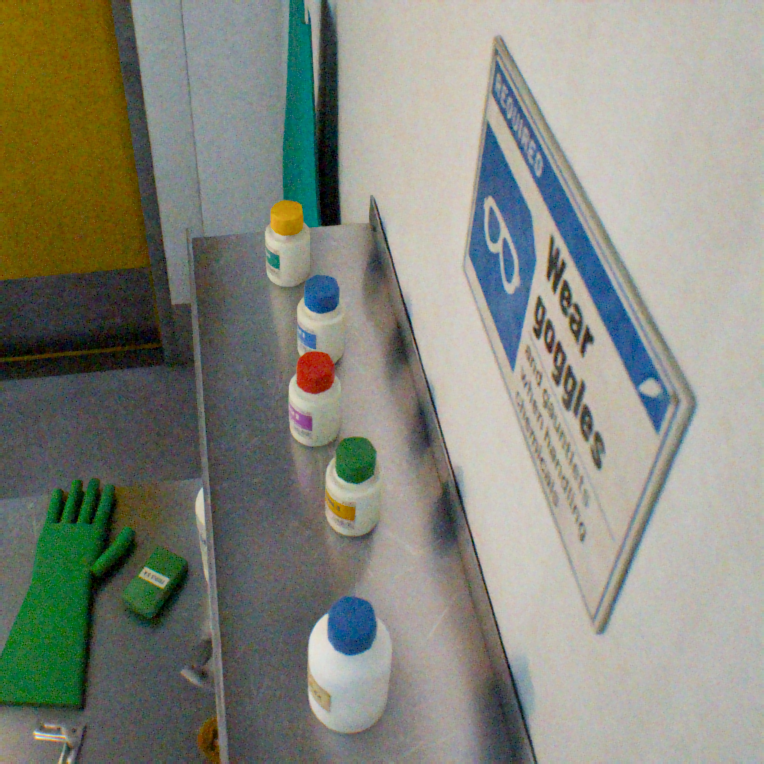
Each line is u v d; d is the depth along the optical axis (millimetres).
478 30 675
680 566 440
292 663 789
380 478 839
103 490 1476
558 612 618
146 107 2265
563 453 568
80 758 1196
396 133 992
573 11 504
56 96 2288
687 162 400
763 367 358
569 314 538
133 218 2558
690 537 428
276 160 2411
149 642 1302
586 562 547
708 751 430
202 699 1246
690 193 400
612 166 474
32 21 2156
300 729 751
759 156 348
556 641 628
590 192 504
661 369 431
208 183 2433
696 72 386
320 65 1546
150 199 2440
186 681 1263
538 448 614
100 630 1315
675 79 404
